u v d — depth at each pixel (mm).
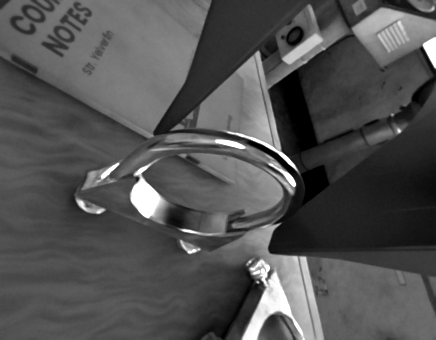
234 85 262
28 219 115
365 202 95
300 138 2442
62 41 149
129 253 139
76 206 130
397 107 1946
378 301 1281
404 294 1209
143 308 135
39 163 125
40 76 138
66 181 131
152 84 186
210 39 57
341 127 2245
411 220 79
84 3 169
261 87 317
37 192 121
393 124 1332
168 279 149
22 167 120
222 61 59
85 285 121
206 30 56
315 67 2535
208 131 77
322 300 1485
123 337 124
